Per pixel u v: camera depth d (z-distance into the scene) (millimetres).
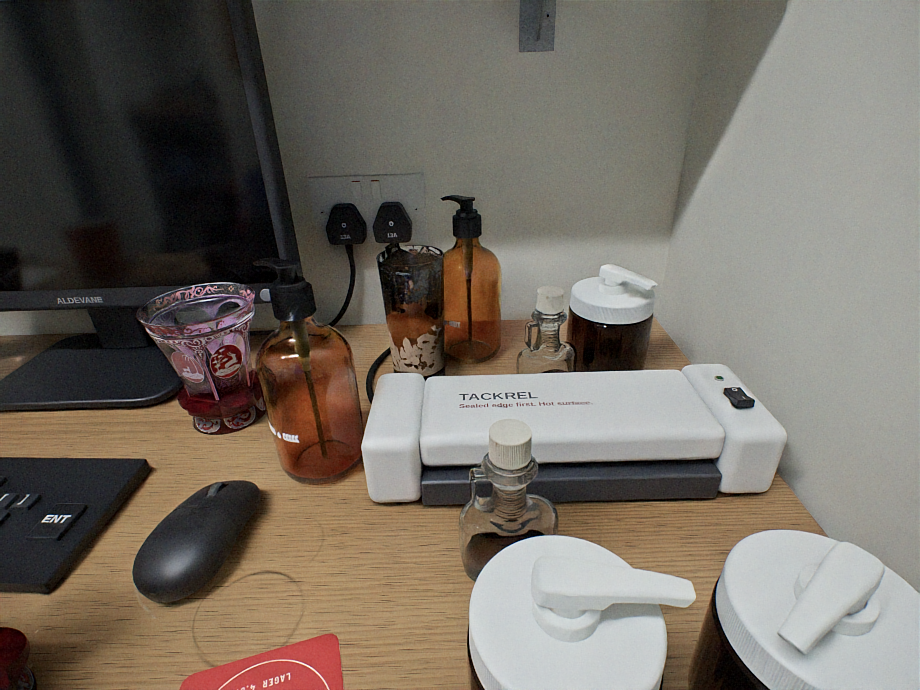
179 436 519
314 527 409
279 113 616
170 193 529
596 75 597
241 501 398
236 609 348
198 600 355
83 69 475
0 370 651
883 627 226
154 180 522
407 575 368
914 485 323
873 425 355
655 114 617
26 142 505
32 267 567
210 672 311
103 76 477
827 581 218
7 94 484
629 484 408
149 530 412
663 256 703
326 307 738
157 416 551
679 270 665
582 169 647
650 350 641
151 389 573
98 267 567
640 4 564
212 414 502
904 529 332
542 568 229
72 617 347
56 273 570
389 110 614
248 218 541
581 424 405
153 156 511
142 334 652
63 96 485
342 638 328
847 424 379
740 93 509
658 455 402
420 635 328
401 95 607
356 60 589
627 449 399
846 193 373
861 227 360
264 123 502
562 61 590
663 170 648
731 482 408
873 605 225
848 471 379
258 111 494
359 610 345
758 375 492
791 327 441
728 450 397
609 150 637
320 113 616
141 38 463
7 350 699
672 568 365
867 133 352
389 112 615
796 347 435
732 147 527
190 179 522
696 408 418
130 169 517
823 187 397
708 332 591
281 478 460
